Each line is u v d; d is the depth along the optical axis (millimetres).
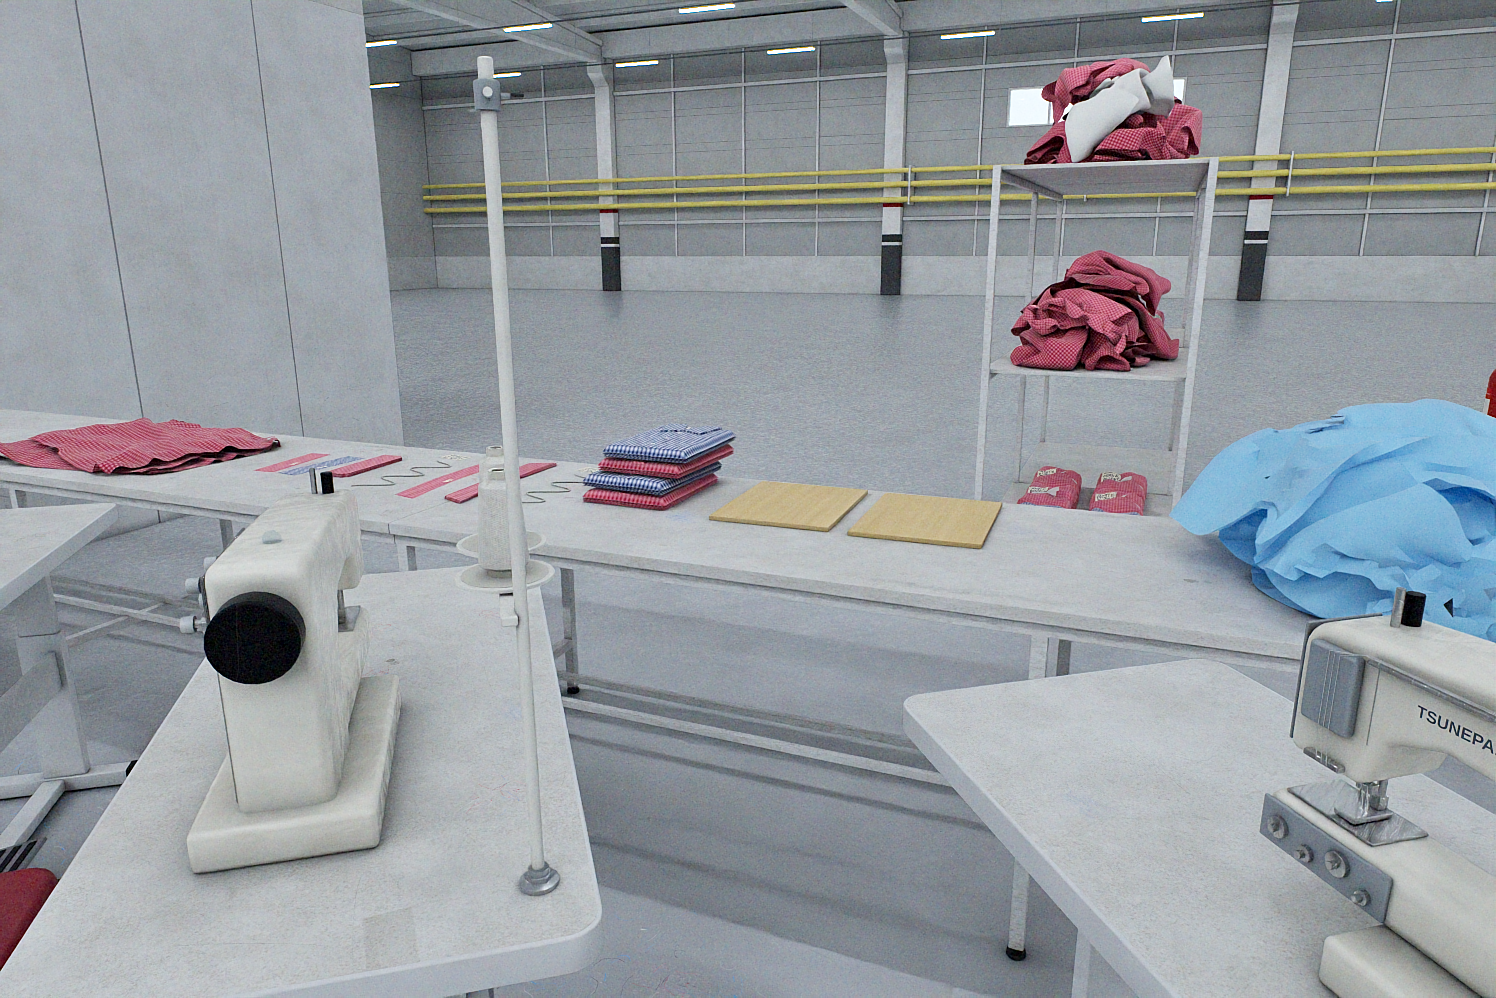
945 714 1385
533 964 937
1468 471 1655
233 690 1029
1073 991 1570
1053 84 4094
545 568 1050
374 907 988
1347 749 884
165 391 5119
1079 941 1543
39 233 4477
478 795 1188
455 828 1121
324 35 5838
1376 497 1681
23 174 4392
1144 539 2193
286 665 991
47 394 4576
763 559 2070
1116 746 1294
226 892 1012
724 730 2485
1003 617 1808
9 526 2348
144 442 3168
